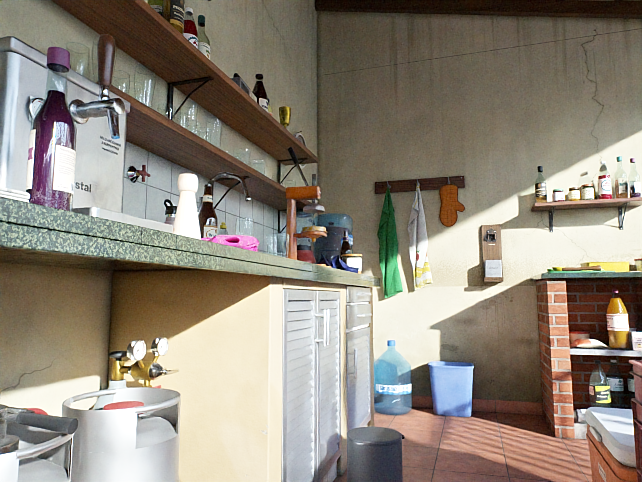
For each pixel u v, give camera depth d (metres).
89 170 0.965
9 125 0.803
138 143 1.711
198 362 1.473
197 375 1.470
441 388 3.178
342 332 2.194
